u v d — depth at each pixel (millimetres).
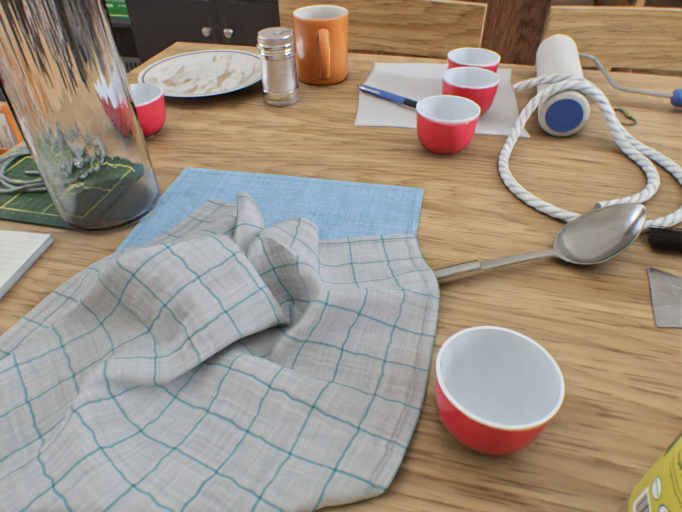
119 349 354
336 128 640
